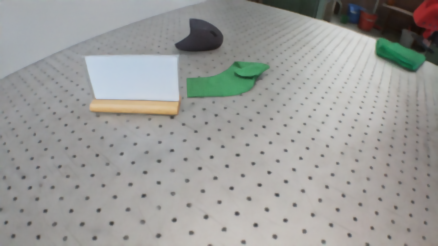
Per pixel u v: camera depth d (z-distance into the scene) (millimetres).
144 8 744
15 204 253
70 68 508
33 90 440
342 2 3690
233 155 343
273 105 435
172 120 391
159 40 628
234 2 970
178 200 285
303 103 445
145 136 361
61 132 356
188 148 348
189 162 329
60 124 369
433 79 593
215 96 446
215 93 449
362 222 267
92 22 620
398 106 464
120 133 362
